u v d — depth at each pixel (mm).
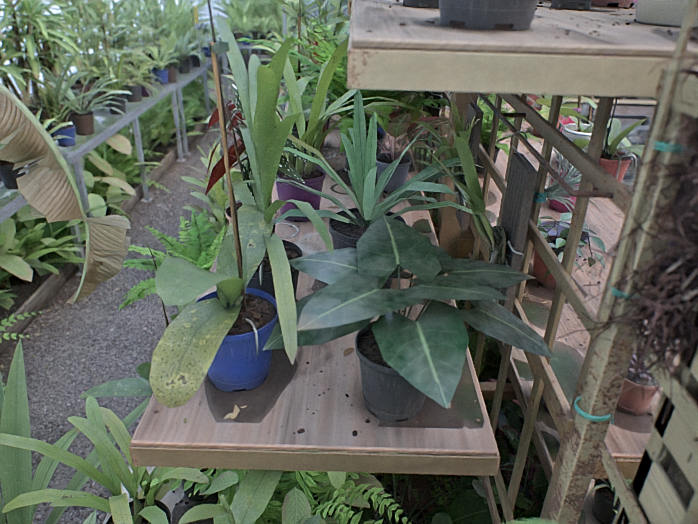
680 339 546
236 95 1107
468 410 885
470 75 563
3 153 866
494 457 816
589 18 830
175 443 812
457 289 742
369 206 1102
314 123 1387
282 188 1448
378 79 566
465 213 1322
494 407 1208
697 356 523
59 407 2530
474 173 885
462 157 889
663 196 541
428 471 830
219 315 824
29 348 2899
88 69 4269
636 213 563
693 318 535
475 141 1241
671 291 556
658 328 544
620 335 620
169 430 832
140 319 3155
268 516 1169
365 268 811
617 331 618
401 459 819
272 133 795
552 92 570
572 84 566
